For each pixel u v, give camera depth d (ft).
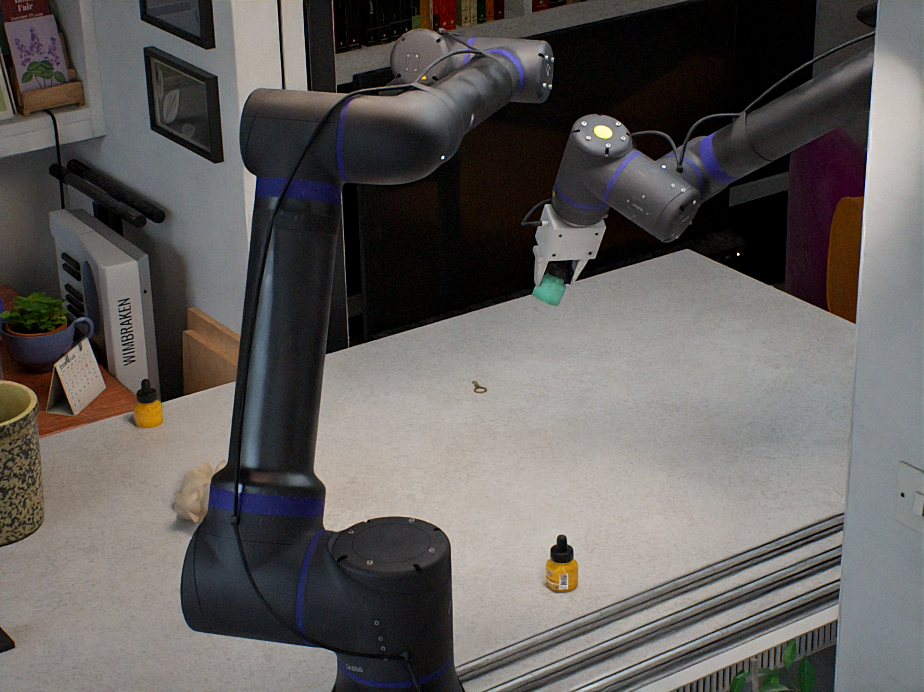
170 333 14.417
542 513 11.296
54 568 10.855
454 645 10.109
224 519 9.061
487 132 15.151
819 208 17.258
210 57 12.859
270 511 9.012
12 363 13.484
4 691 9.828
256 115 9.155
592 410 12.443
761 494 11.455
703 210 16.728
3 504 10.967
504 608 10.411
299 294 9.102
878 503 8.856
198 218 13.585
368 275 14.944
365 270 14.933
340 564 8.872
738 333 13.438
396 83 11.339
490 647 10.088
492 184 15.340
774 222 19.807
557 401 12.563
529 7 16.268
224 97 12.843
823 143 17.265
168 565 10.859
